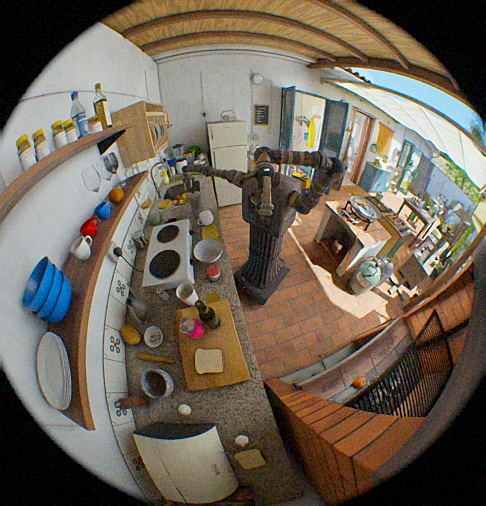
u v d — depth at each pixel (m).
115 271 0.618
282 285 1.732
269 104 1.867
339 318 1.417
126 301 0.523
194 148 2.068
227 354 0.517
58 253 0.267
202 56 0.993
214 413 0.364
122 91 0.486
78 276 0.270
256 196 0.926
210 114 1.837
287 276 1.807
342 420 0.148
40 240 0.182
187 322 0.483
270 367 1.161
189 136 2.030
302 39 0.512
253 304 1.593
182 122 1.811
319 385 0.501
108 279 0.555
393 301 1.425
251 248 1.337
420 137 2.159
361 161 3.125
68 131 0.156
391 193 3.675
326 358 1.120
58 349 0.113
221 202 2.630
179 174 1.713
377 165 2.870
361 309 1.443
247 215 1.077
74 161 0.309
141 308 0.559
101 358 0.332
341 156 2.865
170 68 1.018
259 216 1.002
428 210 1.758
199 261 0.840
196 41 0.603
